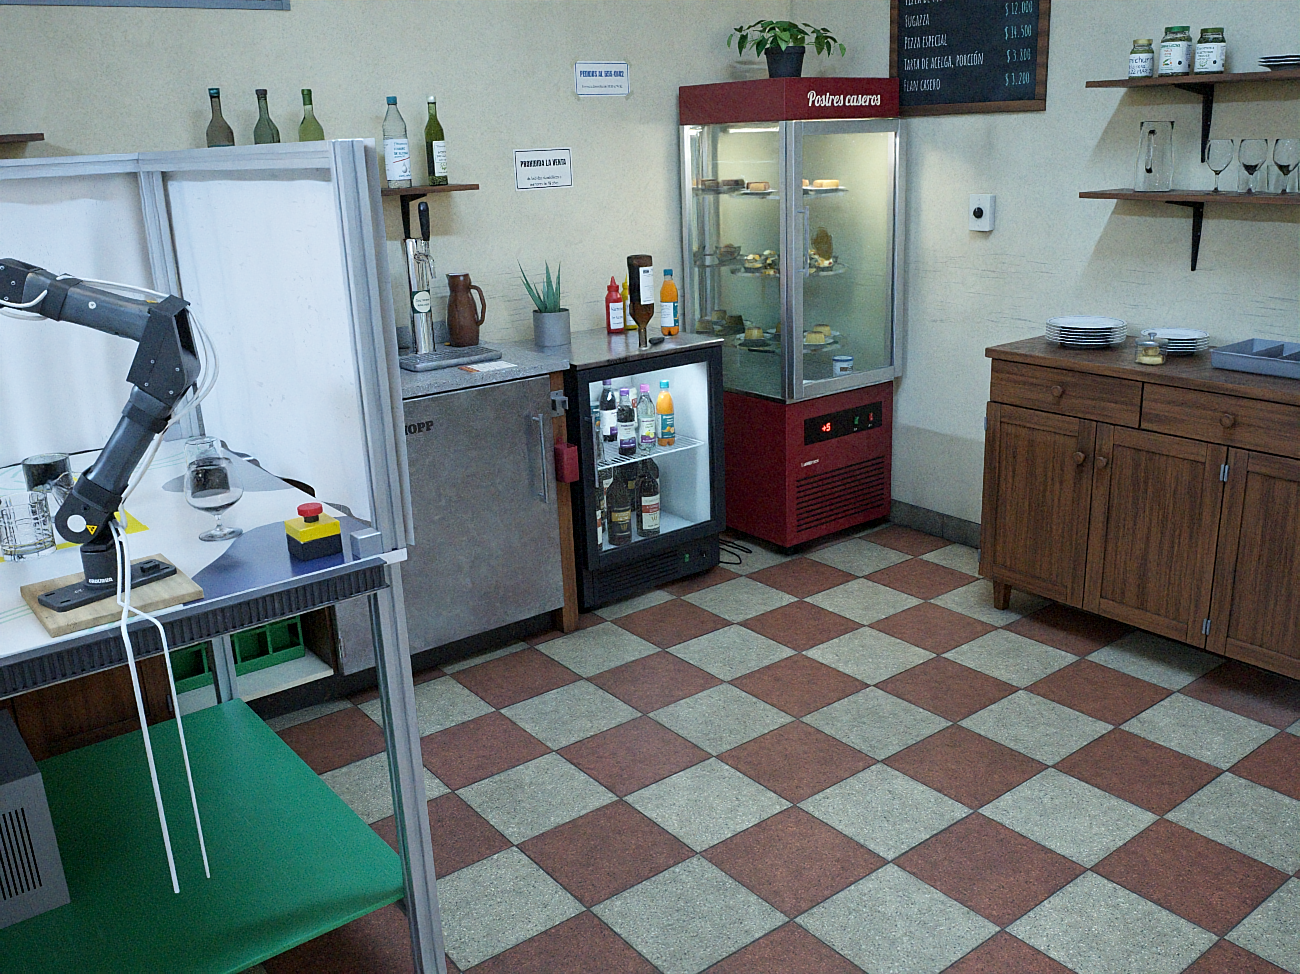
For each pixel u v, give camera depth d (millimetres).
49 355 2502
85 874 2171
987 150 3947
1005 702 3182
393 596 1902
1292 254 3215
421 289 3562
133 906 2073
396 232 3722
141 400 1609
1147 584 3280
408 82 3638
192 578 1782
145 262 2581
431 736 3119
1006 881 2426
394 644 1932
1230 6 3203
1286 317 3265
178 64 3212
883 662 3452
